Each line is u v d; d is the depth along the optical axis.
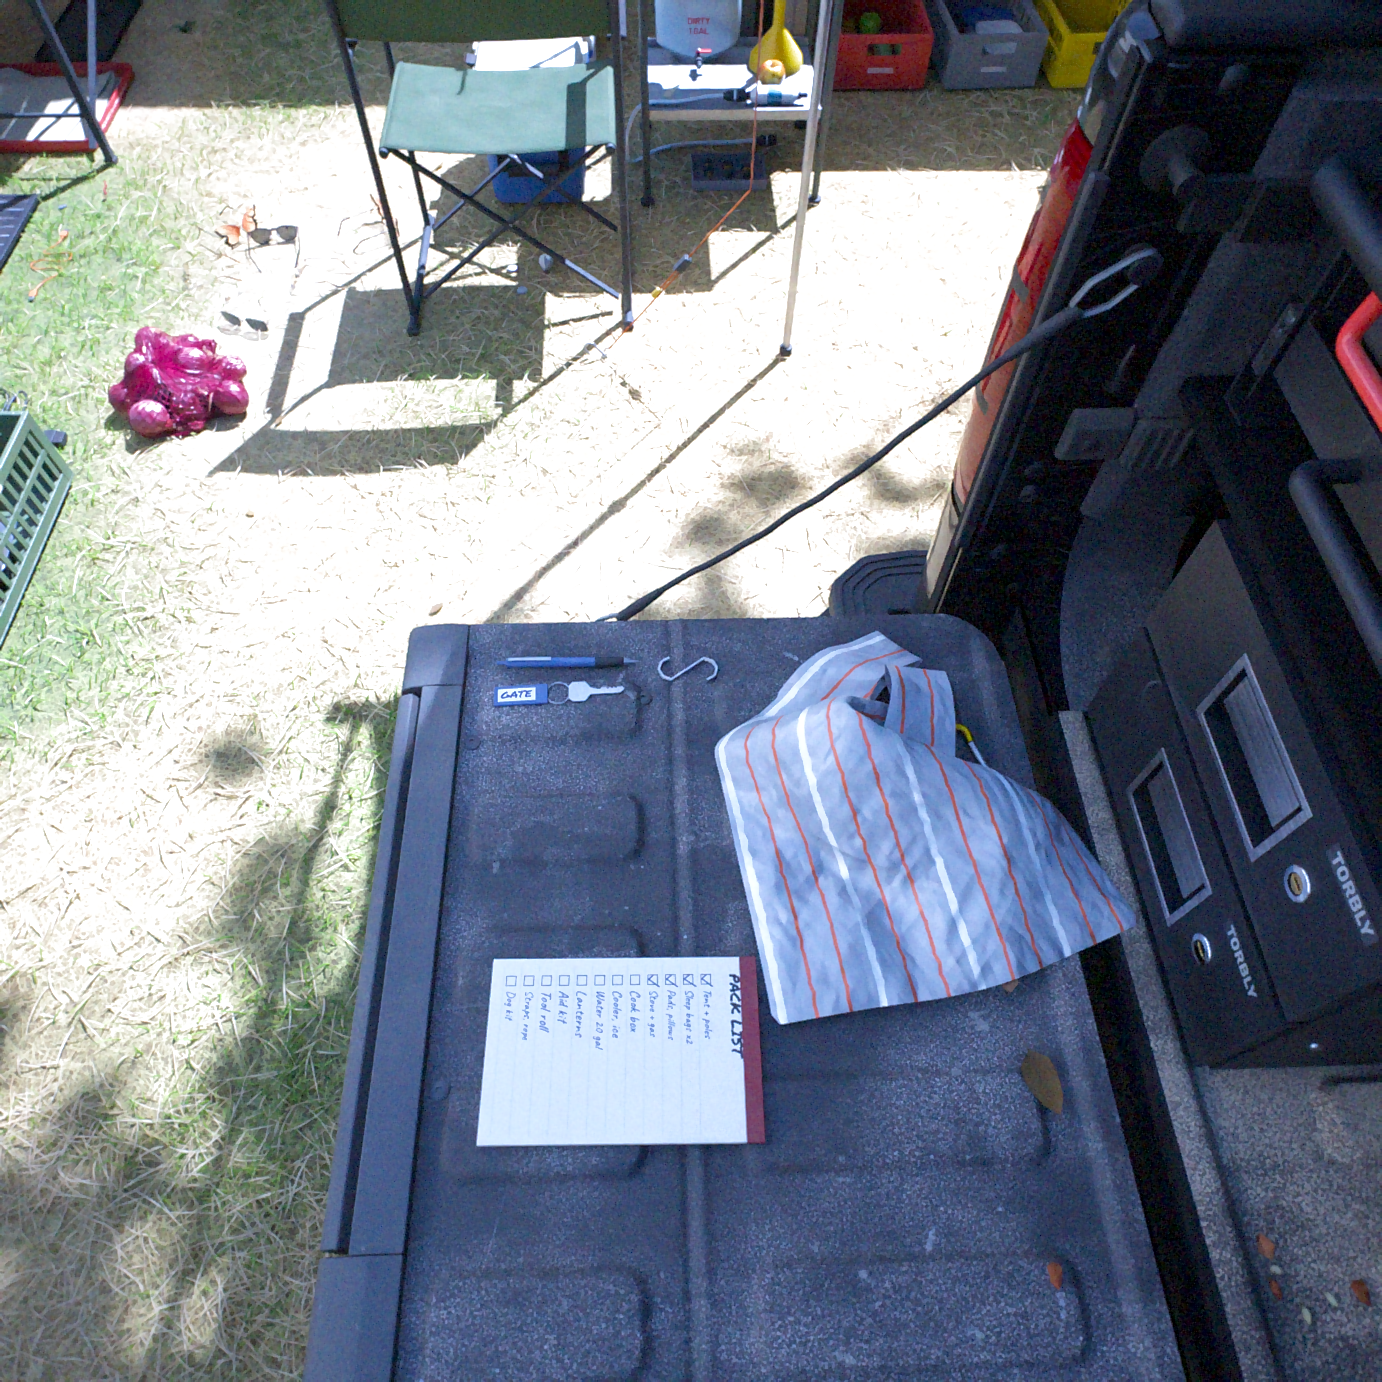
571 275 2.687
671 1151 0.740
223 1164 1.496
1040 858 0.829
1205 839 0.737
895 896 0.835
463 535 2.179
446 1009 0.796
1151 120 0.610
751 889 0.840
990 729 0.941
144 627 2.039
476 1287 0.687
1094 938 0.822
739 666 0.978
